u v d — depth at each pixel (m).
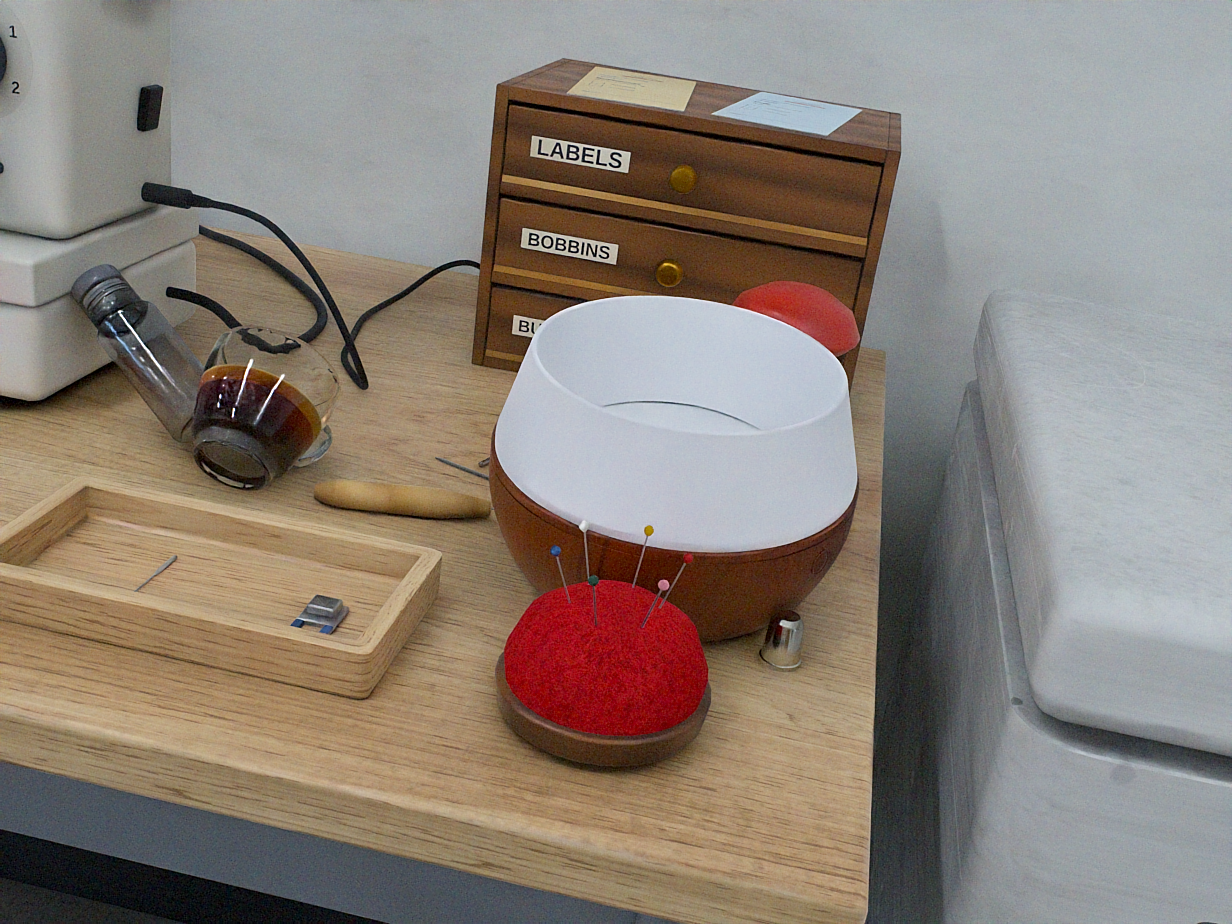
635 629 0.482
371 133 1.037
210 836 0.529
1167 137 0.936
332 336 0.868
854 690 0.558
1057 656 0.478
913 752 0.774
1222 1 0.898
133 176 0.733
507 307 0.837
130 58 0.707
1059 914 0.520
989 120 0.953
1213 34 0.906
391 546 0.572
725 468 0.522
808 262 0.792
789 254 0.793
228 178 1.073
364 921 1.343
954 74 0.945
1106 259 0.974
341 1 1.003
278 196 1.071
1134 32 0.914
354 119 1.036
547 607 0.495
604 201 0.801
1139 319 0.832
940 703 0.706
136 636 0.510
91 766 0.472
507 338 0.845
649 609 0.495
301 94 1.036
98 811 0.535
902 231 0.993
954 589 0.739
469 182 1.038
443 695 0.514
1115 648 0.469
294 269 0.991
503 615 0.575
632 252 0.809
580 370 0.620
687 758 0.498
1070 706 0.482
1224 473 0.597
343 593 0.562
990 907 0.533
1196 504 0.558
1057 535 0.517
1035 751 0.504
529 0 0.978
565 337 0.607
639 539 0.528
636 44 0.976
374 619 0.516
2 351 0.679
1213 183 0.942
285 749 0.470
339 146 1.046
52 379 0.694
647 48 0.976
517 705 0.483
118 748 0.467
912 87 0.953
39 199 0.676
